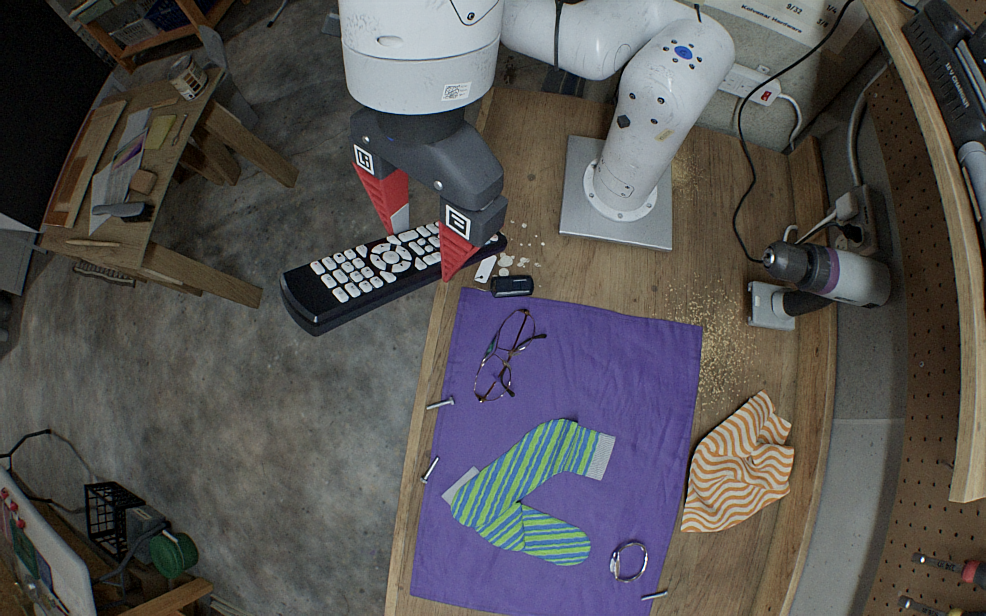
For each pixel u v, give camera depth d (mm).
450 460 590
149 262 1017
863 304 396
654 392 606
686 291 638
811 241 607
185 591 1144
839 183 548
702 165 683
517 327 627
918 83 202
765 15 436
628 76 379
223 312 1560
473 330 627
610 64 405
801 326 617
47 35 578
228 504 1398
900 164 367
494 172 218
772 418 594
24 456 1365
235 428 1464
